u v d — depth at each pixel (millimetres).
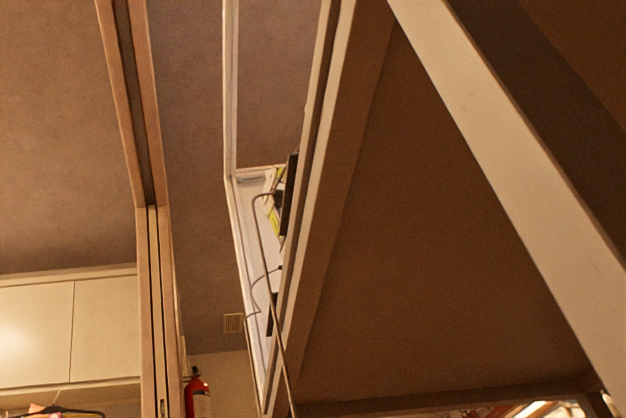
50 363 3092
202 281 3726
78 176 3146
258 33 2214
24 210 3355
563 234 243
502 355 1260
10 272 3890
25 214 3386
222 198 3034
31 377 3049
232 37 1518
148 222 2625
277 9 2135
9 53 2471
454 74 323
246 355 4644
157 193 2440
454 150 695
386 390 1398
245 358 4628
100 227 3543
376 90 608
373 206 777
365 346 1167
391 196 762
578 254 235
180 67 2321
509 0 321
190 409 2020
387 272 926
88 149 2980
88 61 2533
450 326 1116
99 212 3419
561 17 549
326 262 816
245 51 2279
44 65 2534
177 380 2002
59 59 2514
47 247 3679
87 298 3334
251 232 1865
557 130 256
